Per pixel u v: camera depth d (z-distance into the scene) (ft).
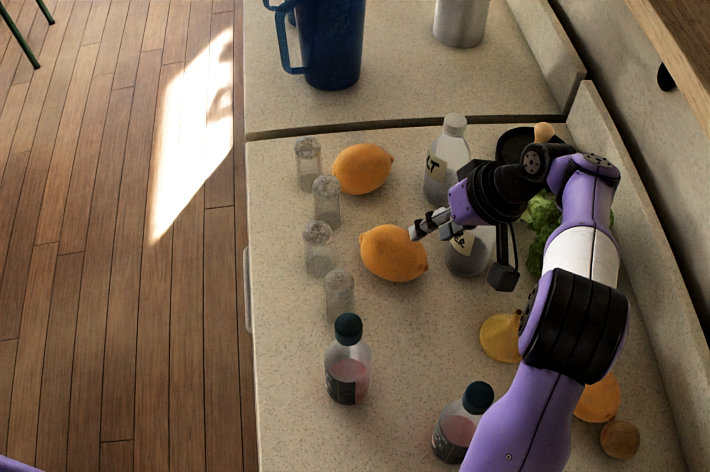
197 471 5.468
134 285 6.269
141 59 7.802
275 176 2.997
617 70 2.664
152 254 6.412
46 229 6.646
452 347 2.592
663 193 2.491
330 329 2.646
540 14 3.111
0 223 6.739
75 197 6.810
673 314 2.340
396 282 2.725
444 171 2.644
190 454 5.532
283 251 2.813
